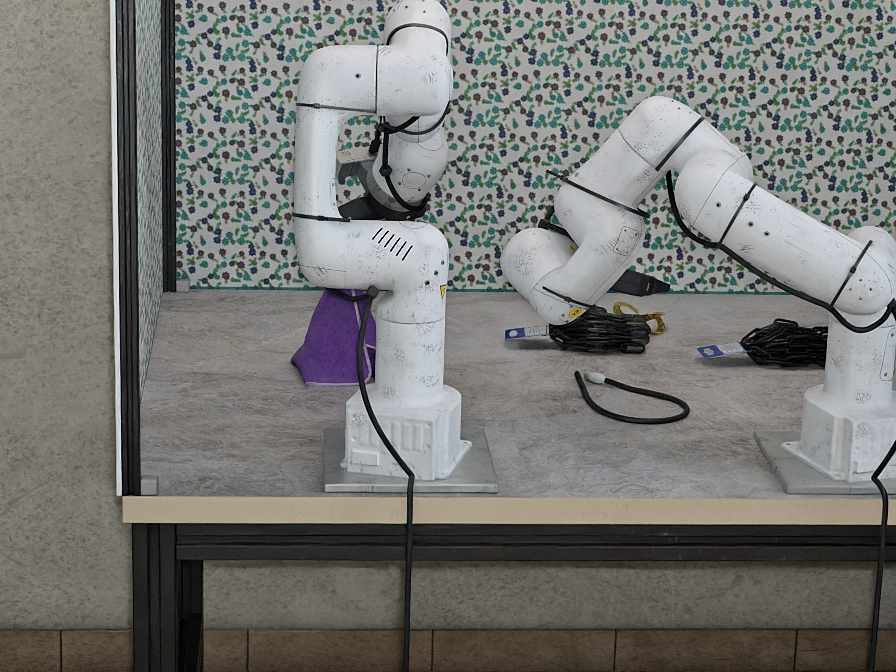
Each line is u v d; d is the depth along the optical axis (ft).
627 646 12.736
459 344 10.502
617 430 9.394
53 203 11.849
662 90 11.143
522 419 9.496
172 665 8.758
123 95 8.090
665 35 11.066
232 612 12.561
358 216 9.538
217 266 11.255
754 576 12.700
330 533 8.644
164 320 10.744
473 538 8.725
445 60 8.575
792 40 11.113
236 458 8.944
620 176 8.826
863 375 8.813
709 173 8.471
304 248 8.587
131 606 12.513
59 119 11.726
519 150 11.183
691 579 12.681
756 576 12.700
